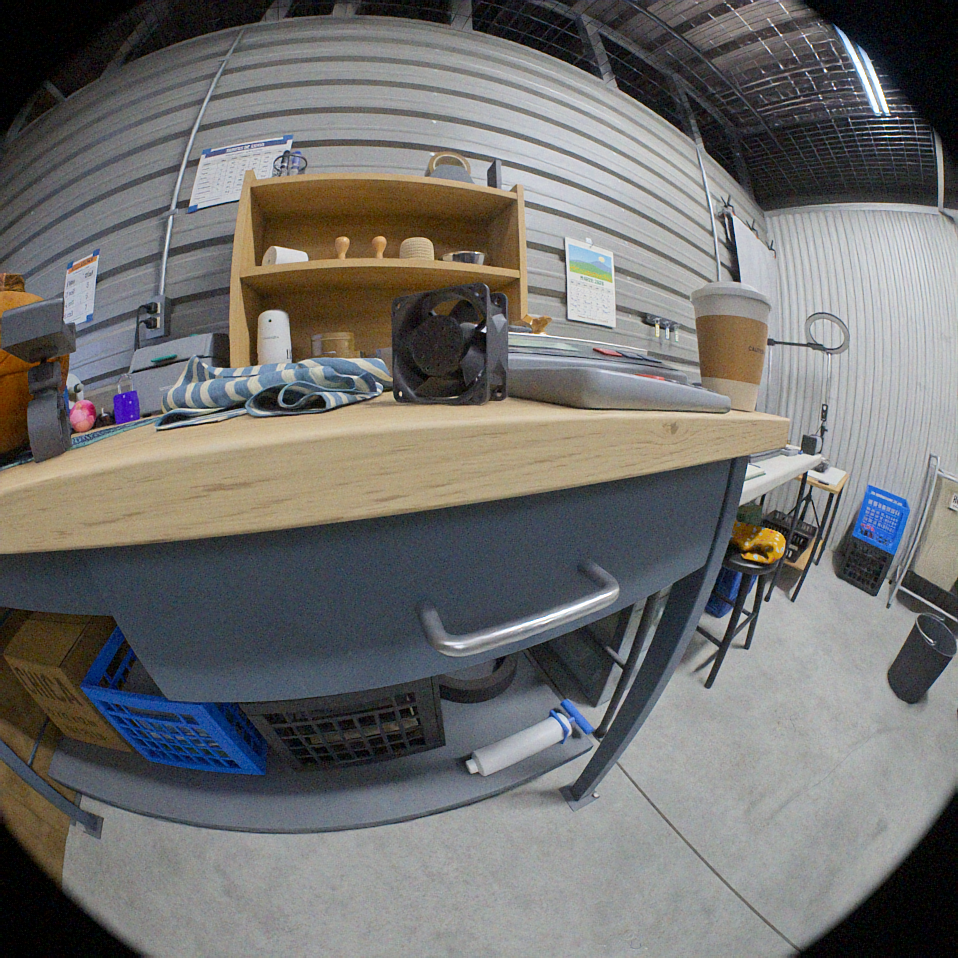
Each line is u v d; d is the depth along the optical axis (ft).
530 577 0.577
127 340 1.647
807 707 1.659
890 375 2.510
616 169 2.705
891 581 2.537
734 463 0.814
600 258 2.986
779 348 4.827
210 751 1.128
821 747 1.131
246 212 1.318
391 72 1.539
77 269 1.092
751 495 1.705
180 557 0.346
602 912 0.659
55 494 0.181
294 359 2.223
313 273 1.700
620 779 1.780
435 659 0.559
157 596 0.339
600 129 2.445
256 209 1.484
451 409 0.454
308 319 2.169
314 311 2.167
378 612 0.486
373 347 2.422
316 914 0.604
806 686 1.910
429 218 2.221
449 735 1.878
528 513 0.532
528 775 1.538
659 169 2.886
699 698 2.384
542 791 1.803
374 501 0.347
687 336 3.877
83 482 0.202
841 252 2.661
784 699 1.916
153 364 1.381
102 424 1.430
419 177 1.617
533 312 2.948
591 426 0.423
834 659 2.011
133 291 1.526
